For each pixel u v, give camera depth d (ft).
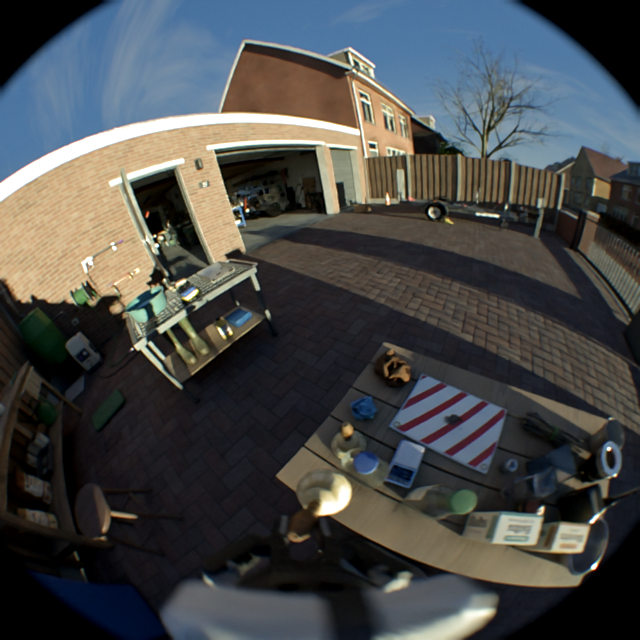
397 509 0.934
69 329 5.758
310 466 1.319
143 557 1.163
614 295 3.404
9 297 2.864
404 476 1.081
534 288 5.229
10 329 2.918
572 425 0.810
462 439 1.194
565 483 0.494
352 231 12.718
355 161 18.592
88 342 5.574
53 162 2.666
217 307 7.583
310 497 0.655
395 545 0.717
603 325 2.864
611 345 2.270
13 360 2.591
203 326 6.697
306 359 4.830
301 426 3.501
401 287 6.591
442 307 5.433
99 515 0.964
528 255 7.306
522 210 11.143
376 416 1.571
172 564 1.231
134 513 1.423
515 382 3.060
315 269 8.714
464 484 0.926
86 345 5.259
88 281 6.157
